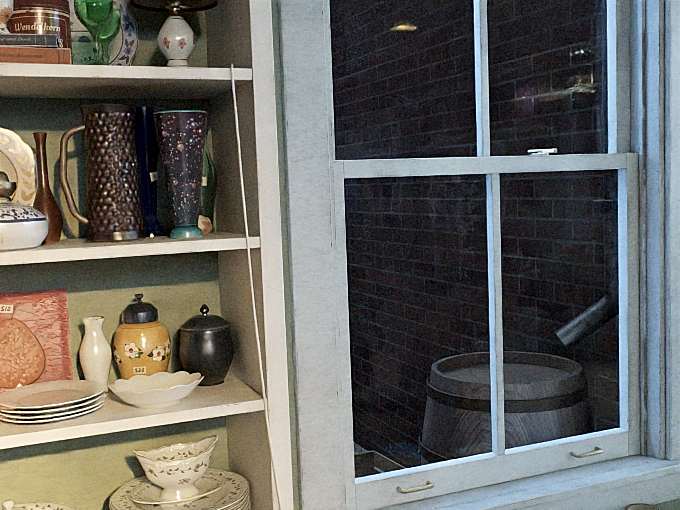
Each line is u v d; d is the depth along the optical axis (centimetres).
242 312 151.4
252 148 138.7
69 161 152.8
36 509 148.7
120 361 150.4
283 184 169.8
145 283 159.9
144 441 161.9
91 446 157.9
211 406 137.2
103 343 147.3
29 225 125.8
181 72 131.3
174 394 136.5
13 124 148.6
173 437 164.2
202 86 141.9
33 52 123.0
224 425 168.2
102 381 147.7
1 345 147.4
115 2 152.9
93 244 133.9
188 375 145.6
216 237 140.5
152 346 149.8
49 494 155.4
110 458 159.5
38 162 140.3
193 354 149.1
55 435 127.4
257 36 135.6
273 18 166.6
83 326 155.8
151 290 160.5
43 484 154.8
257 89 136.2
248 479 155.6
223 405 137.9
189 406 137.7
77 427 128.6
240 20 139.9
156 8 148.4
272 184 138.4
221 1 149.8
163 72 130.1
